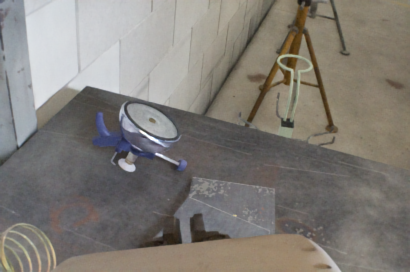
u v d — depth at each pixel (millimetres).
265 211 653
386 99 2752
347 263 600
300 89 2742
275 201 685
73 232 603
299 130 2402
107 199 658
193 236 220
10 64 662
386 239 639
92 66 1115
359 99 2717
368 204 695
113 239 601
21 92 708
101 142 679
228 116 2446
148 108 699
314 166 758
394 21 3866
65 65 993
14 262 553
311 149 794
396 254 617
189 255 155
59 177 684
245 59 2983
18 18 649
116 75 1263
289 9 3793
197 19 1858
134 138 641
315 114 2539
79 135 769
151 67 1504
